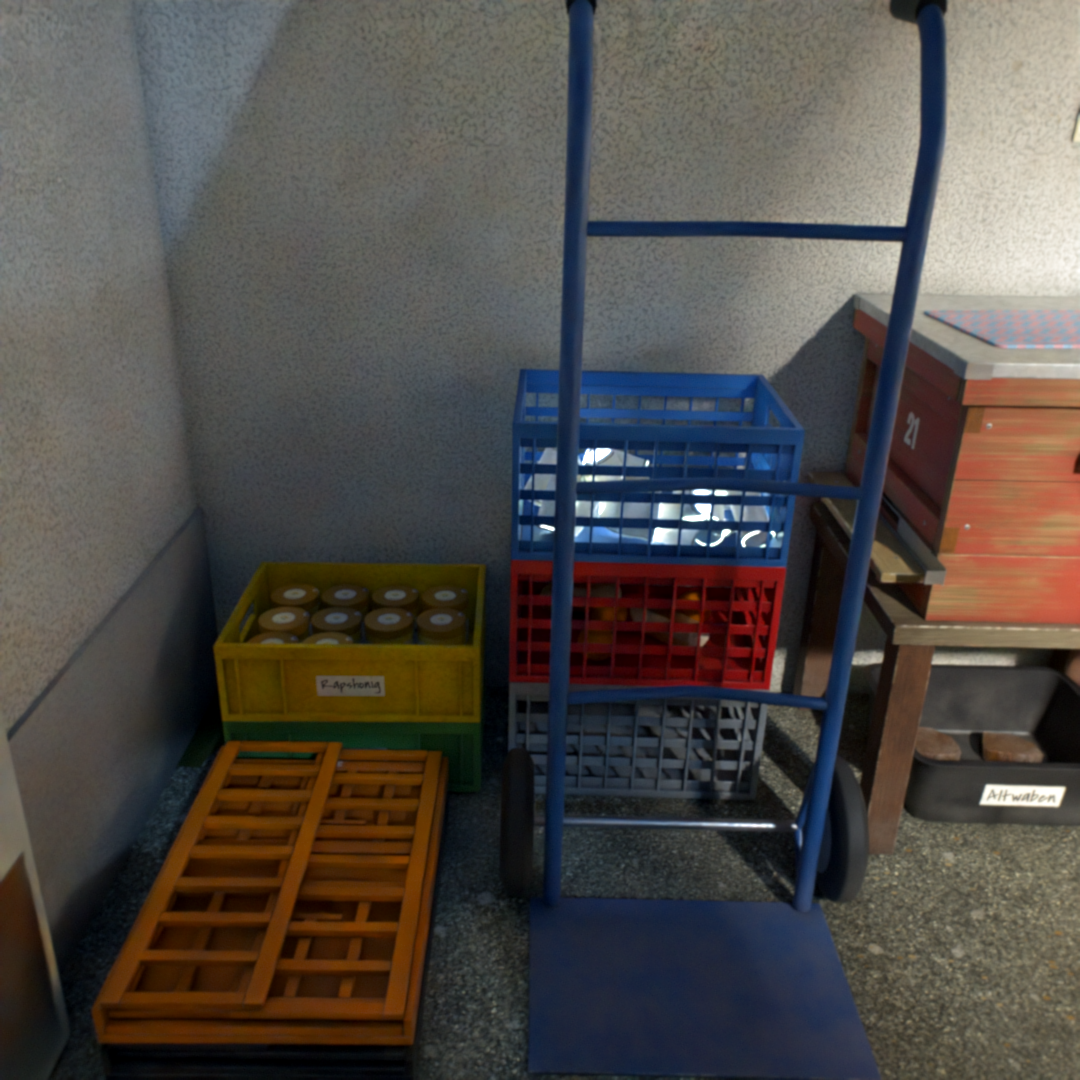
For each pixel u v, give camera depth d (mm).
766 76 1497
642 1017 1232
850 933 1373
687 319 1641
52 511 1246
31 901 1081
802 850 1356
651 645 1508
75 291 1298
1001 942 1367
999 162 1545
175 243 1596
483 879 1449
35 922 1092
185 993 1110
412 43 1481
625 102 1511
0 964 1023
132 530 1494
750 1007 1250
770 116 1519
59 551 1266
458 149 1538
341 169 1551
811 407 1701
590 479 1623
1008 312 1466
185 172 1554
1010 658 1896
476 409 1704
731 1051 1193
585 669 1517
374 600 1711
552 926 1360
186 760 1689
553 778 1299
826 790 1305
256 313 1640
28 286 1179
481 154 1541
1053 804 1562
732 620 1721
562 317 1059
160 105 1516
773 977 1292
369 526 1792
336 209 1574
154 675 1568
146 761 1544
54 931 1260
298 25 1472
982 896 1444
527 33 1475
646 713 1823
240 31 1476
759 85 1502
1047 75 1497
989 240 1591
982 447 1261
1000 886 1464
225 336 1655
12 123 1141
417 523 1789
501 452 1735
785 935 1356
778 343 1657
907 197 1565
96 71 1353
